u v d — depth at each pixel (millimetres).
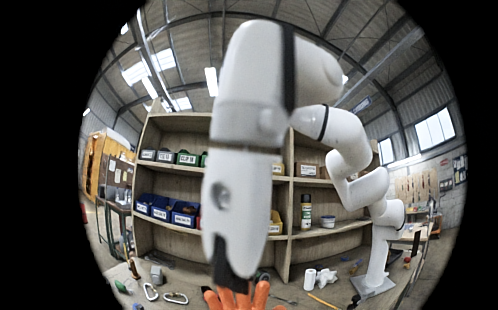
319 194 910
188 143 742
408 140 2977
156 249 535
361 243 944
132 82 2821
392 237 334
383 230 379
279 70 101
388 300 184
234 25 2800
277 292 458
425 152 2106
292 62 97
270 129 88
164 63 3238
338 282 476
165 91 1738
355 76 3766
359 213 988
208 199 92
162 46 2389
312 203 884
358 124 216
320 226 779
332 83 125
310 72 115
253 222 94
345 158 278
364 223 726
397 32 1070
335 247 869
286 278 540
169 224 451
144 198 496
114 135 2517
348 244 904
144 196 498
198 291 355
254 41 88
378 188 279
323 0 1545
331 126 244
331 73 118
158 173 648
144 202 457
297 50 102
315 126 256
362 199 314
